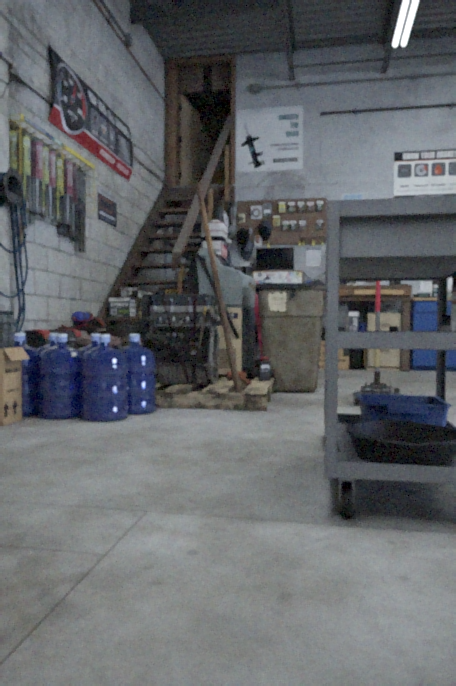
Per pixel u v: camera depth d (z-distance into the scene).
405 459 1.498
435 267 1.777
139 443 2.439
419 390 4.564
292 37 6.868
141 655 0.866
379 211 1.402
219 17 6.477
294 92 7.216
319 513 1.532
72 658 0.858
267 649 0.884
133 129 6.321
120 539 1.346
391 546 1.303
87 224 5.119
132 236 6.323
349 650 0.883
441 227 1.404
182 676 0.815
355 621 0.970
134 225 6.386
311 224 7.201
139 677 0.812
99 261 5.402
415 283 7.005
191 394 3.484
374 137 7.045
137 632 0.932
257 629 0.943
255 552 1.265
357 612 1.001
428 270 1.871
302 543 1.319
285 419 3.093
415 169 6.958
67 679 0.807
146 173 6.795
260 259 7.191
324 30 6.711
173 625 0.954
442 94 6.877
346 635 0.926
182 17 6.068
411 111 6.951
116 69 5.787
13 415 2.947
